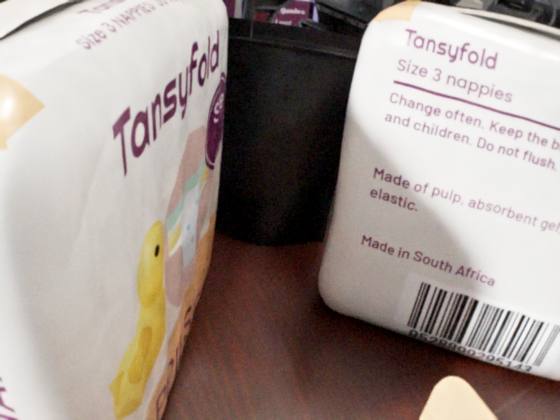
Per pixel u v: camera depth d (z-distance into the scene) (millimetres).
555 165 291
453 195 326
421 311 375
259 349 383
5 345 143
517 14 722
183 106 247
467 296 354
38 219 131
